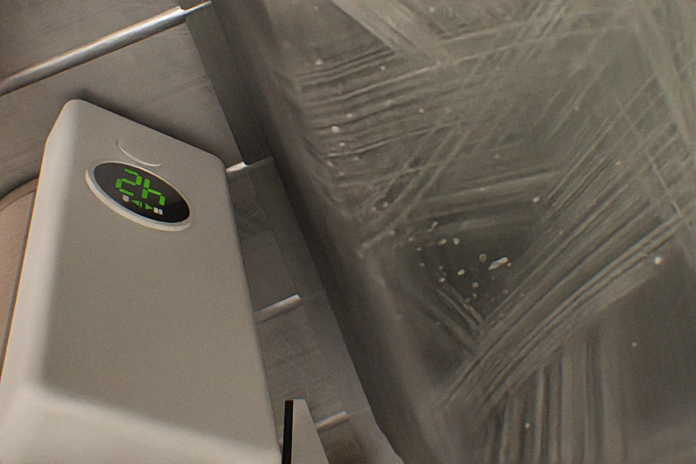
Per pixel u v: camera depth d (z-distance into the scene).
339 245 0.257
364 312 0.267
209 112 0.331
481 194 0.246
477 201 0.247
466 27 0.227
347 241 0.252
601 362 0.276
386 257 0.250
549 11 0.229
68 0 0.307
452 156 0.240
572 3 0.229
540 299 0.263
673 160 0.253
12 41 0.309
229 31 0.306
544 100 0.238
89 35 0.313
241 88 0.329
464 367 0.268
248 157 0.340
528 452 0.284
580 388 0.278
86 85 0.319
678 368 0.282
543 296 0.263
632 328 0.273
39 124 0.322
